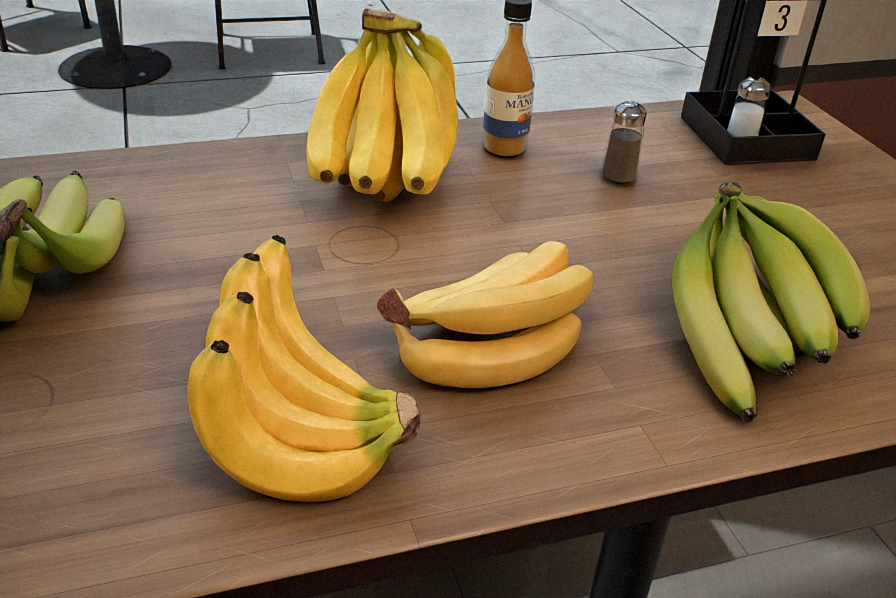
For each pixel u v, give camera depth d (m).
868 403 0.698
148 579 0.536
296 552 0.557
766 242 0.744
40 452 0.614
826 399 0.700
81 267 0.719
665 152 1.035
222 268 0.802
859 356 0.745
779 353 0.659
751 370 0.724
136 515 0.574
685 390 0.700
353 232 0.861
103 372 0.682
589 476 0.621
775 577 1.838
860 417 0.685
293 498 0.579
